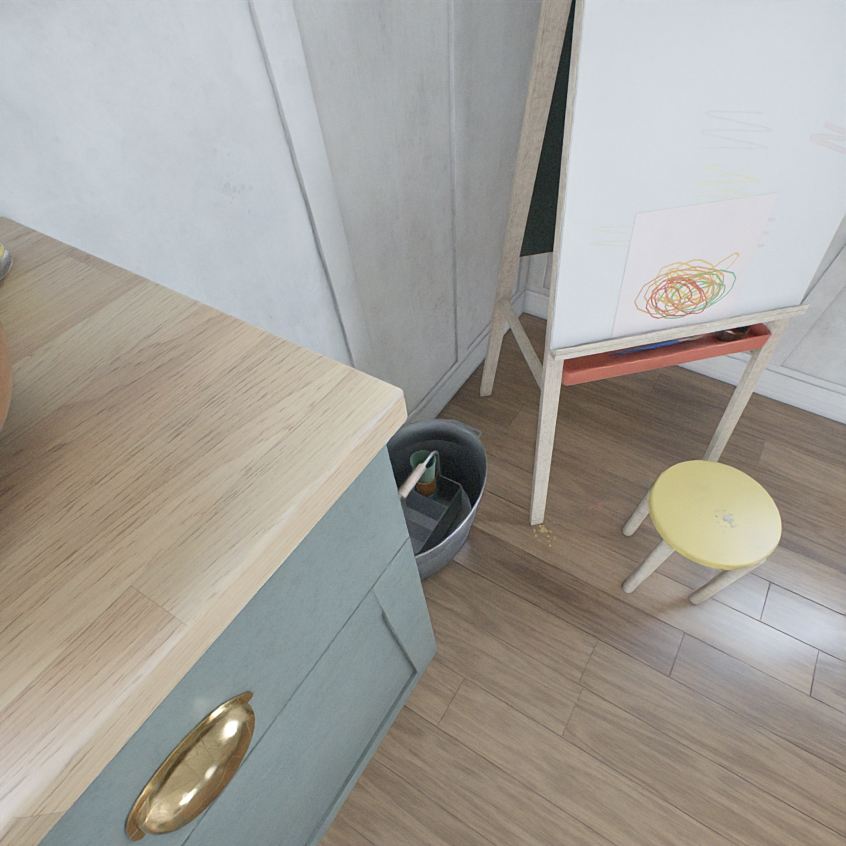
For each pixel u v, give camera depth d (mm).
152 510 229
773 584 1107
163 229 509
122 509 230
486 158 1012
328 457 245
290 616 306
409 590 535
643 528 1191
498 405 1422
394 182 794
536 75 633
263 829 488
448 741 938
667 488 912
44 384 277
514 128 1057
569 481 1270
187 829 316
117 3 396
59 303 318
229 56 488
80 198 434
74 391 273
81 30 385
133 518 227
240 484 237
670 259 731
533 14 922
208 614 207
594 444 1337
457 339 1290
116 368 283
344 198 713
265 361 285
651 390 1449
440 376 1321
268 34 504
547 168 782
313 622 342
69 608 203
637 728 947
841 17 556
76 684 186
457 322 1239
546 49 607
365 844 850
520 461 1308
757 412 1395
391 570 445
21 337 300
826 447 1323
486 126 956
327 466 243
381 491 342
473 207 1058
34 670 189
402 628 588
